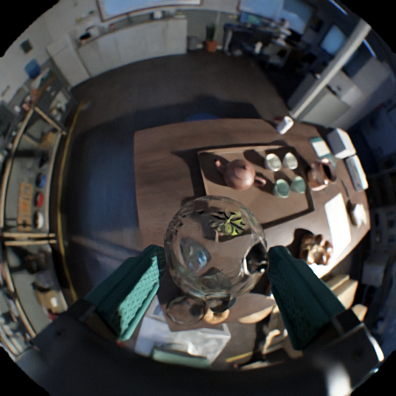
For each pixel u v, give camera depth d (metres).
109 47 1.022
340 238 0.427
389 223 0.739
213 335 0.392
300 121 1.465
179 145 0.446
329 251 0.341
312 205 0.426
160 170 0.425
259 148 0.451
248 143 0.468
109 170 1.164
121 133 1.249
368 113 0.783
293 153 0.474
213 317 0.327
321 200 0.452
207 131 0.465
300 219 0.428
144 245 0.379
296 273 0.051
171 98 1.385
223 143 0.459
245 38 1.471
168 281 0.363
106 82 1.456
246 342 0.910
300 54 1.441
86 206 1.080
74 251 0.979
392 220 0.700
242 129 0.479
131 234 1.074
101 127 1.256
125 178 1.160
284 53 1.688
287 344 0.707
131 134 1.252
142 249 1.059
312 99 1.070
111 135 1.239
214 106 1.393
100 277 0.964
